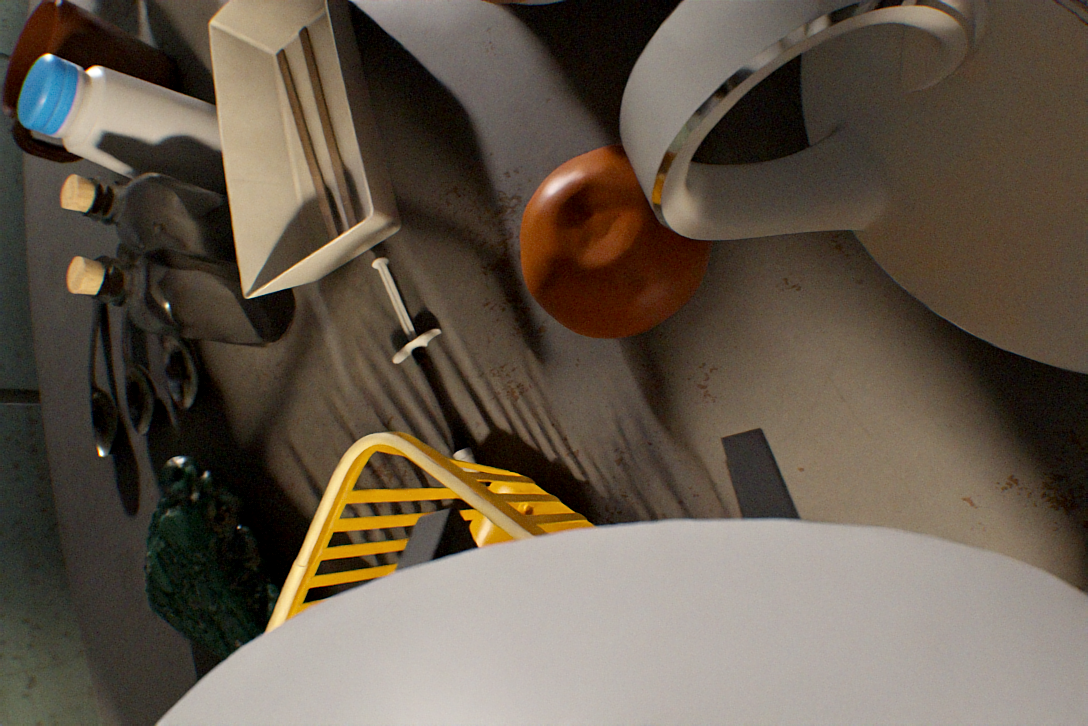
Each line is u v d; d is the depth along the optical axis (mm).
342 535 281
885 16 70
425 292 271
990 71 86
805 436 195
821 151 131
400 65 291
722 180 119
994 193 102
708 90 76
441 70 279
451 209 269
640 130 90
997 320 124
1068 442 161
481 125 265
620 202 177
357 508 278
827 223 133
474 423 253
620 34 238
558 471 234
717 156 216
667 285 180
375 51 300
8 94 336
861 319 190
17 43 336
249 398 320
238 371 326
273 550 302
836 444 190
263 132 313
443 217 270
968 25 77
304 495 295
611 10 241
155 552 296
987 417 171
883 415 185
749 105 212
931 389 179
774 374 201
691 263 181
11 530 402
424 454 163
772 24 70
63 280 441
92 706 393
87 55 322
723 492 205
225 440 327
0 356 449
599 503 225
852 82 126
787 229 130
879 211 131
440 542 61
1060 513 160
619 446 223
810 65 147
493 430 249
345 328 292
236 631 271
